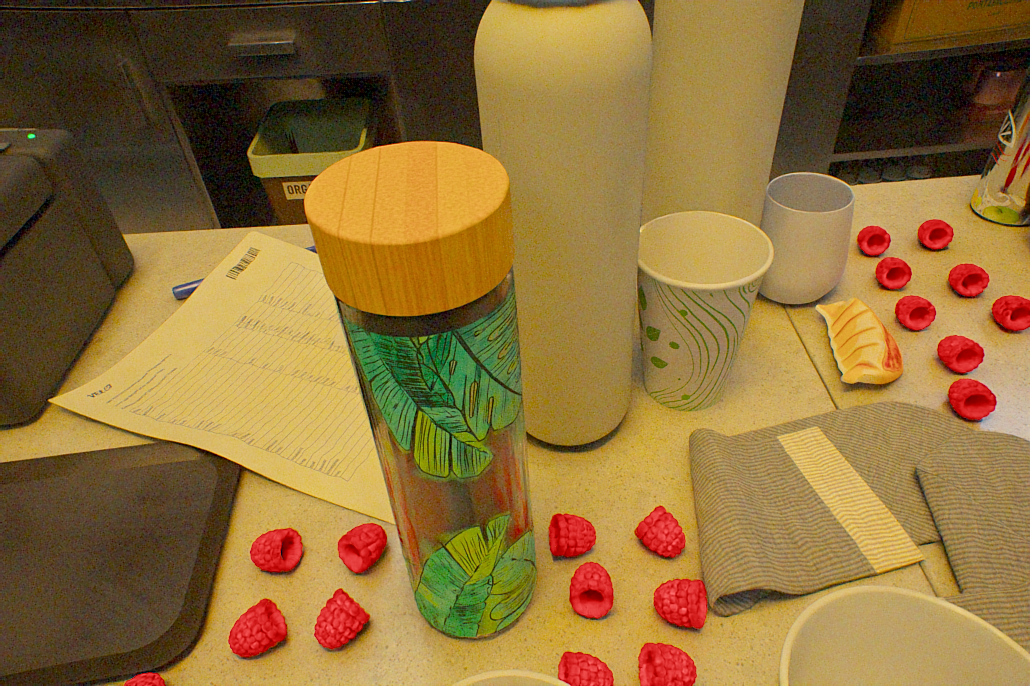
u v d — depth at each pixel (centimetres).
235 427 48.6
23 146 54.3
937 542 40.3
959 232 62.0
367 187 24.4
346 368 53.2
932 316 52.2
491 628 36.5
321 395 51.2
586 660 34.2
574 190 33.7
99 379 53.5
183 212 181.4
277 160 177.8
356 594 39.6
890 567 38.9
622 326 40.7
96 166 173.2
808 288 53.7
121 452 47.3
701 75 41.3
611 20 30.4
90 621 39.2
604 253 36.5
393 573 40.4
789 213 51.2
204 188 179.9
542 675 24.6
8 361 48.2
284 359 54.3
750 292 41.8
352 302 24.1
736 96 41.7
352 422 49.0
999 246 60.2
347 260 22.8
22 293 49.9
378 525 41.0
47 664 37.7
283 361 54.1
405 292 23.0
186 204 180.0
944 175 224.3
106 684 37.0
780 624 37.2
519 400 29.6
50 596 40.5
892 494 42.3
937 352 51.3
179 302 60.4
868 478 43.2
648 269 41.6
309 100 202.2
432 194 23.9
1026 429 45.9
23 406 49.6
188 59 158.6
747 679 35.3
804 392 49.1
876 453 44.5
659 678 33.4
